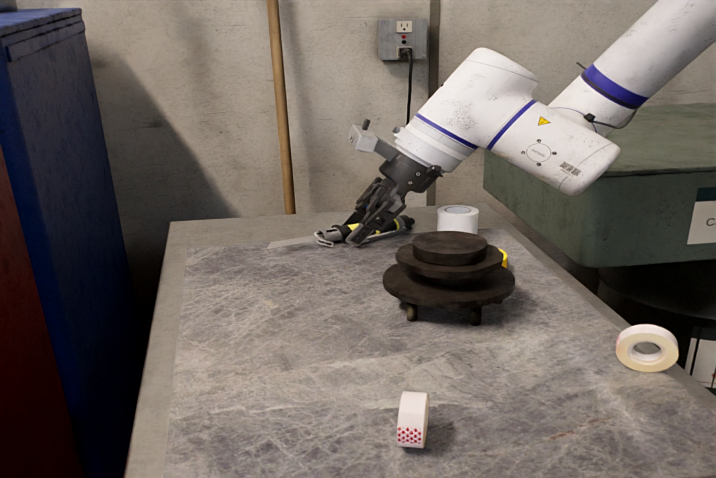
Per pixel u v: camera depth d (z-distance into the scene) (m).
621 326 0.824
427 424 0.651
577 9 1.799
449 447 0.619
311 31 1.730
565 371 0.733
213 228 1.170
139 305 1.982
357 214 1.118
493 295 0.812
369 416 0.665
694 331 1.606
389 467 0.596
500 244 1.077
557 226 1.427
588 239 1.320
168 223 1.890
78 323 1.236
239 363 0.760
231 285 0.952
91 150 1.510
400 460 0.604
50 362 1.043
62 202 1.214
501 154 1.011
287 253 1.057
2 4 1.408
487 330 0.820
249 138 1.822
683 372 0.728
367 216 1.048
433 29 1.768
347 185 1.916
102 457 1.310
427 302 0.806
